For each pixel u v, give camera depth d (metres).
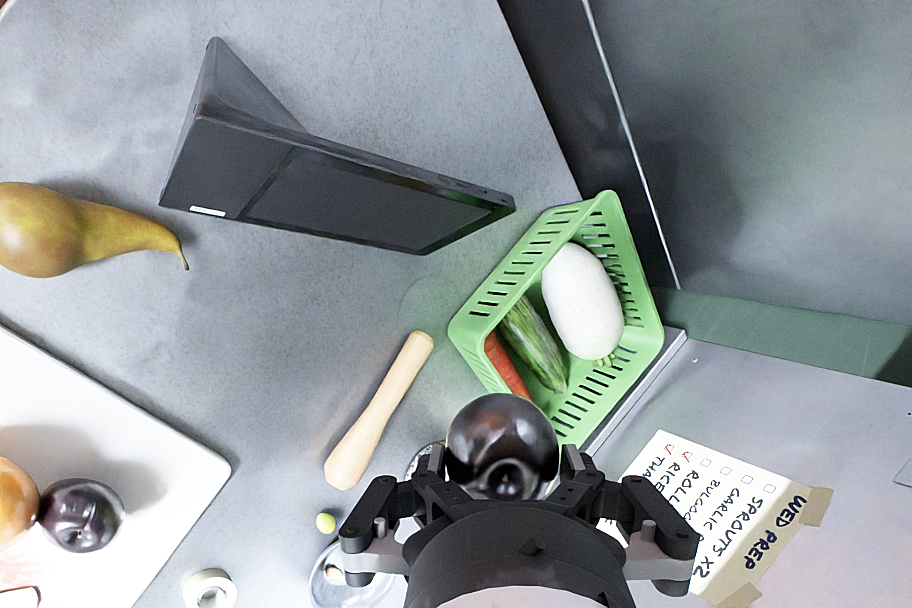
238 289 0.485
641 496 0.223
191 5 0.384
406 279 0.566
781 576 0.536
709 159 0.564
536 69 0.617
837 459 0.554
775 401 0.620
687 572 0.196
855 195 0.493
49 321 0.423
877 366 0.573
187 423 0.514
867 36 0.388
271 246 0.483
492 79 0.519
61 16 0.354
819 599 0.508
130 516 0.510
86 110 0.380
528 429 0.266
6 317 0.408
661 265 0.755
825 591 0.508
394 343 0.592
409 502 0.257
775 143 0.503
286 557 0.644
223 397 0.521
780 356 0.643
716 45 0.467
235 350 0.508
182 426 0.513
